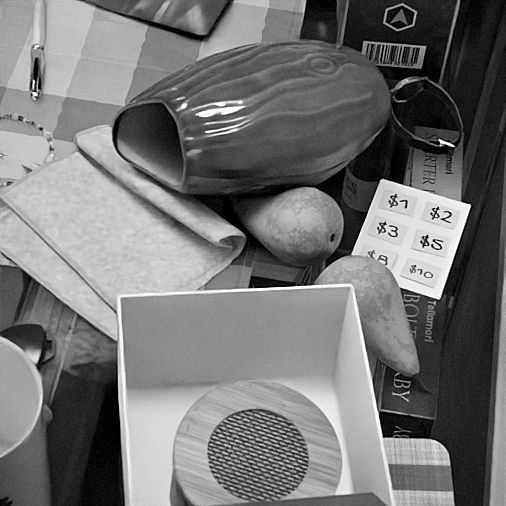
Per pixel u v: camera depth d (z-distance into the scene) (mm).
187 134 1015
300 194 1050
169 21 1223
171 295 920
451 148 1151
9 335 1009
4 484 846
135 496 943
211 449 857
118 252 1065
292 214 1039
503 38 1427
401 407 1156
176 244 1073
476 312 1294
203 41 1225
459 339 1401
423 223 1113
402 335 1011
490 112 1461
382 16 1159
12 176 1116
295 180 1059
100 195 1098
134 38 1222
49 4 1242
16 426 942
